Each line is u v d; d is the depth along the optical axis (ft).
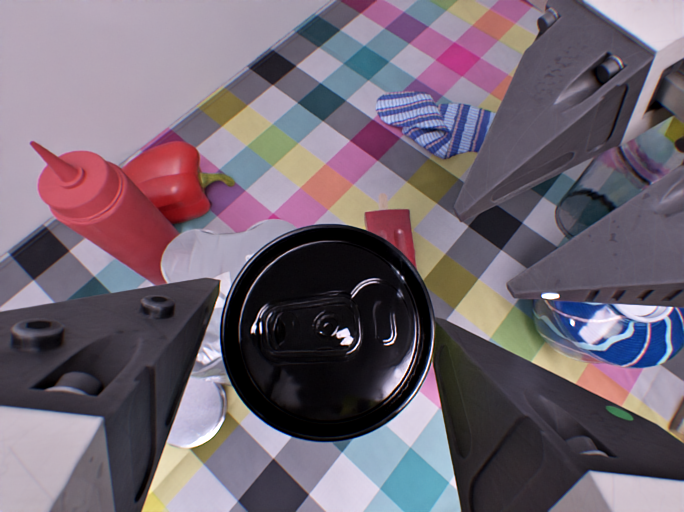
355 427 0.309
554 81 0.388
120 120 1.391
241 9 1.491
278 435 1.176
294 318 0.335
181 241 0.916
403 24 1.797
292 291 0.339
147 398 0.202
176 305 0.270
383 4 1.842
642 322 0.949
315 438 0.298
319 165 1.519
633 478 0.179
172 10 1.288
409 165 1.525
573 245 0.354
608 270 0.334
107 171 0.844
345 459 1.156
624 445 0.216
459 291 1.345
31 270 1.349
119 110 1.364
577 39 0.381
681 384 1.246
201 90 1.585
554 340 1.126
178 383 0.270
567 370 1.257
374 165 1.523
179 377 0.269
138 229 0.964
